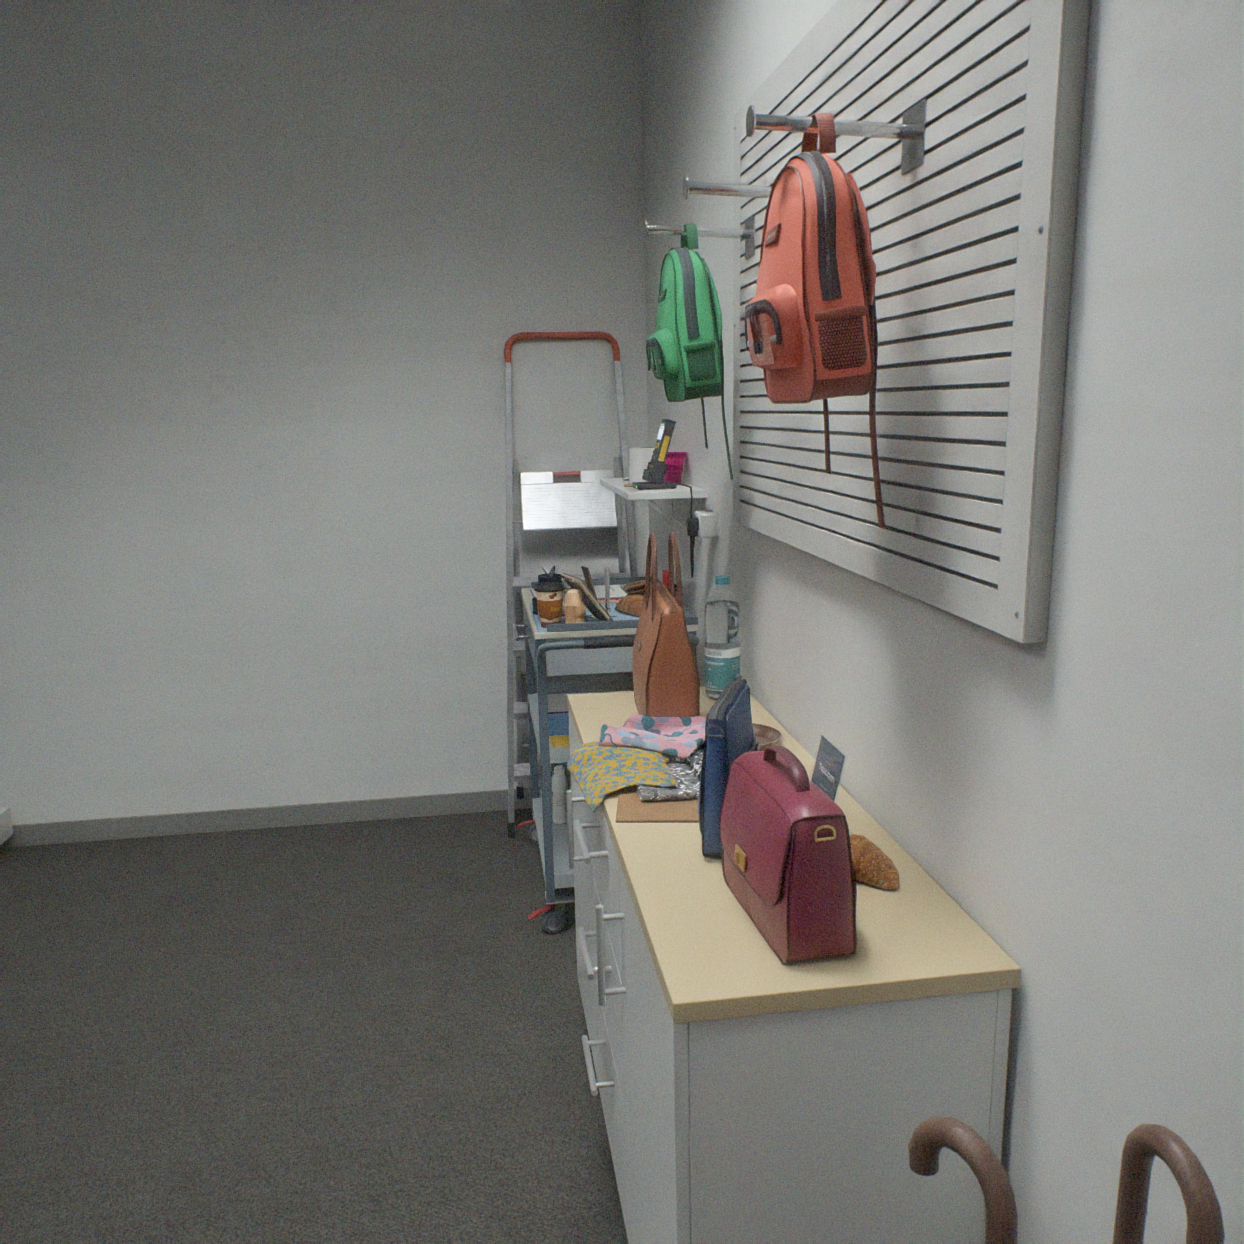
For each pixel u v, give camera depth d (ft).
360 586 11.967
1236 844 2.880
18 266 10.772
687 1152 4.023
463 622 12.229
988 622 4.012
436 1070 7.757
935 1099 4.132
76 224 10.768
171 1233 6.266
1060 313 3.532
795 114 5.969
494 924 9.933
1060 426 3.617
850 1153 4.127
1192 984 3.092
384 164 11.074
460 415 11.730
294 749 12.253
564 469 12.027
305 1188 6.606
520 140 11.220
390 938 9.713
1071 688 3.648
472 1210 6.394
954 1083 4.129
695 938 4.315
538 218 11.413
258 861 11.446
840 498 5.560
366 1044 8.094
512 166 11.263
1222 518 2.868
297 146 10.916
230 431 11.410
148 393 11.208
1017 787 4.056
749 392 7.249
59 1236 6.262
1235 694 2.854
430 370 11.582
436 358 11.564
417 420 11.674
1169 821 3.159
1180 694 3.079
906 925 4.383
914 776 5.029
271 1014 8.527
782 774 4.357
